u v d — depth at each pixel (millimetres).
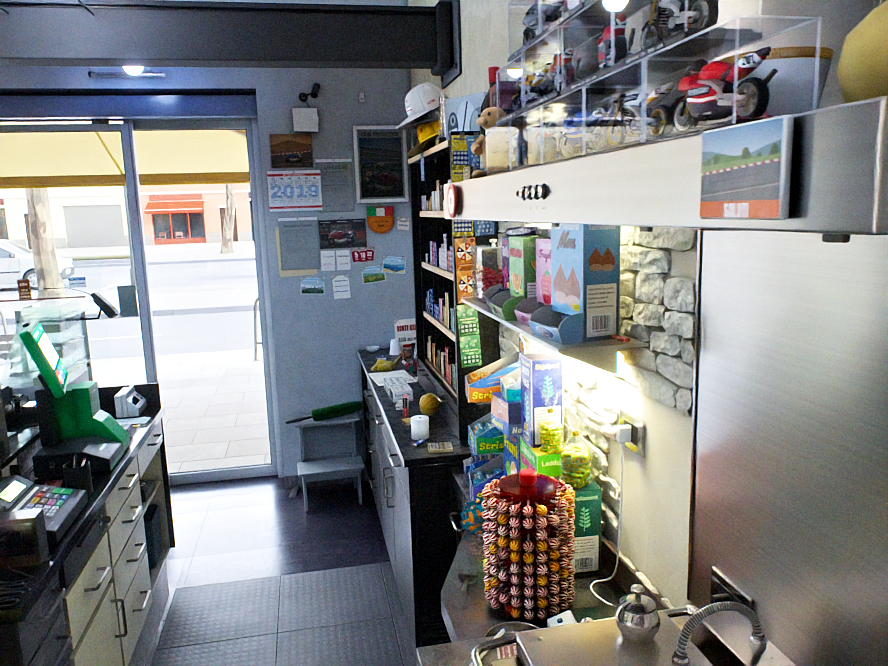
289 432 4577
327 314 4503
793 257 1057
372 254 4495
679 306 1377
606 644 1060
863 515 953
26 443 2367
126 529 2557
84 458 2190
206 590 3409
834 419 995
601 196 541
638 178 481
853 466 965
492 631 1494
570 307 1594
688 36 450
